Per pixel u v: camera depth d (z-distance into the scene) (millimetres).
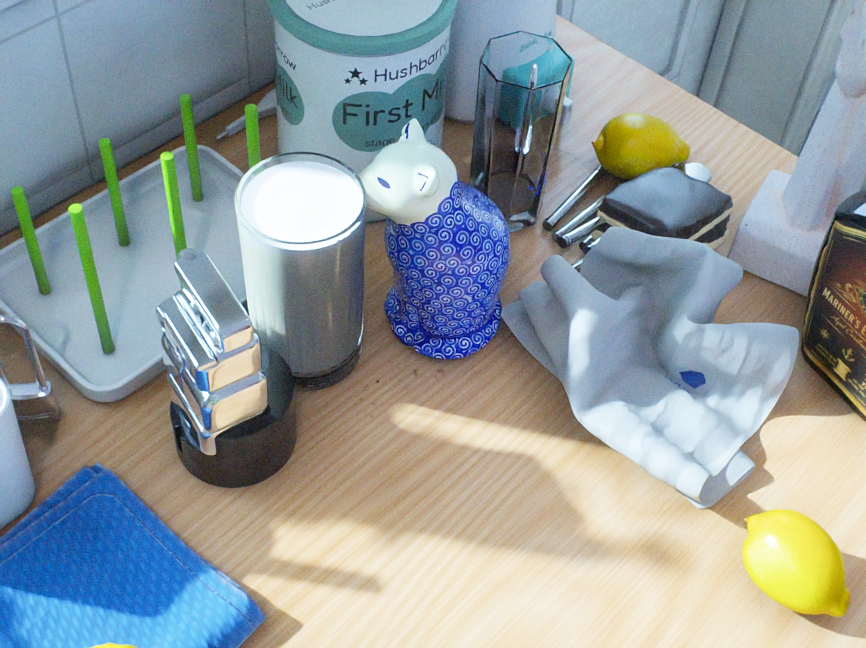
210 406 659
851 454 778
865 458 777
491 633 680
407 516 726
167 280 829
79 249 709
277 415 702
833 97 808
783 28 2036
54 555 682
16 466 672
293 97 817
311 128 824
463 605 690
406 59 779
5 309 785
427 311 778
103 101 850
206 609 661
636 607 697
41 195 857
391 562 705
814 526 683
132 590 673
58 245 843
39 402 734
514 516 731
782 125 2148
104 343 776
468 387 792
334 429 763
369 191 710
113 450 742
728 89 2190
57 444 742
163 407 765
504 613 689
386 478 742
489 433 769
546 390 795
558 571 708
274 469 733
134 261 838
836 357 791
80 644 651
